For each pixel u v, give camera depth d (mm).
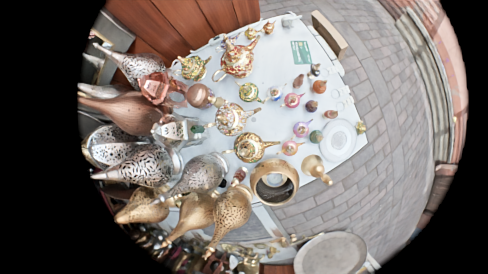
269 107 300
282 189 259
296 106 275
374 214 483
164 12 183
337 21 789
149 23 169
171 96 288
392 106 655
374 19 834
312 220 528
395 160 575
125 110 120
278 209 557
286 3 822
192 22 291
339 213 527
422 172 490
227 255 421
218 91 308
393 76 704
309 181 265
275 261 415
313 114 296
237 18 400
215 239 86
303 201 563
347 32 767
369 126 636
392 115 643
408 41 743
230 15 367
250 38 333
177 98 276
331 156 272
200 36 369
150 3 121
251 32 307
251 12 407
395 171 555
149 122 187
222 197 185
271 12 798
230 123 223
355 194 551
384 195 521
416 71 726
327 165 272
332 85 309
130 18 97
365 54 731
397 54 754
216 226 116
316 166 228
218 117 191
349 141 278
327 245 370
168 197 87
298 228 517
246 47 265
